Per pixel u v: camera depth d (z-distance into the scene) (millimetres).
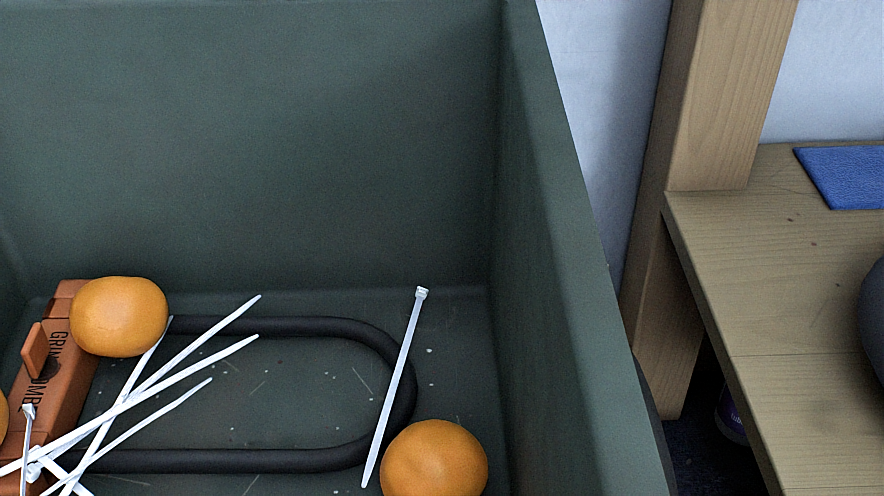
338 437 515
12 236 567
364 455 491
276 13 466
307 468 485
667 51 580
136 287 512
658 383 736
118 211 556
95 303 498
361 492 485
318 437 515
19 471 458
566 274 291
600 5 579
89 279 575
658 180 610
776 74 538
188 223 564
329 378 550
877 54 610
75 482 444
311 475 494
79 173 535
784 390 456
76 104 501
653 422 381
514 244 430
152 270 592
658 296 665
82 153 524
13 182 538
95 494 486
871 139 659
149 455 481
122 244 575
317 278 602
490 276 595
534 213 349
